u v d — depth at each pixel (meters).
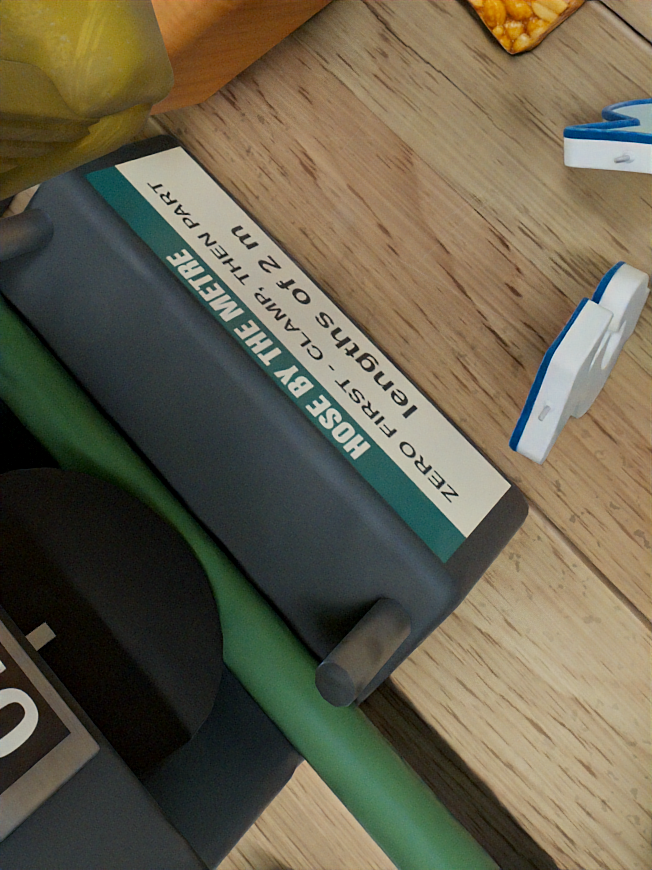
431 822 0.313
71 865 0.219
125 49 0.129
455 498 0.353
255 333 0.361
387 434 0.359
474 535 0.346
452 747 0.398
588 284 0.363
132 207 0.376
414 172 0.387
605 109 0.318
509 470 0.380
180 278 0.362
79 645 0.291
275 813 0.435
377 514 0.333
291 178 0.408
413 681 0.403
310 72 0.401
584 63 0.358
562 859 0.384
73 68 0.128
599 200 0.359
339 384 0.365
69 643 0.290
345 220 0.400
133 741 0.279
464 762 0.397
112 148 0.137
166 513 0.345
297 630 0.346
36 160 0.136
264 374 0.350
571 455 0.370
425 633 0.330
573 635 0.375
